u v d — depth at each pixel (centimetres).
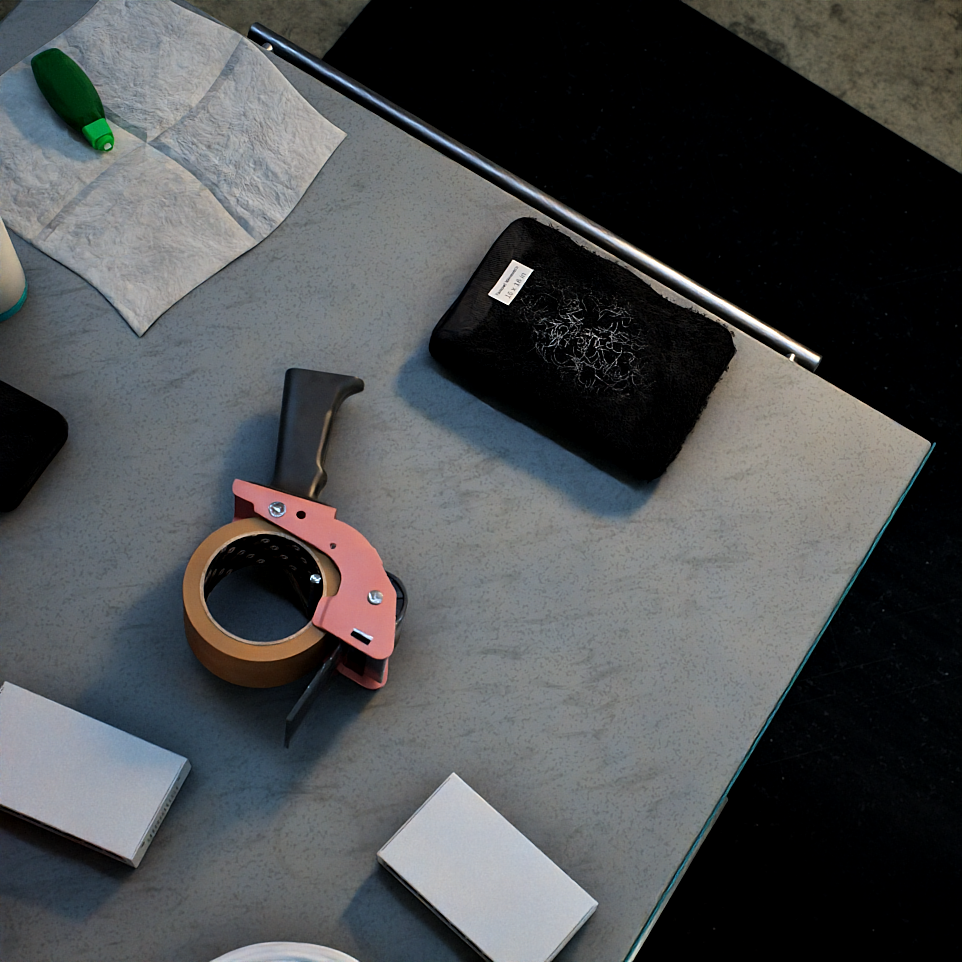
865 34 263.7
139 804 125.0
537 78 254.9
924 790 224.5
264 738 129.9
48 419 132.9
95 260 141.5
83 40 148.2
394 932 126.1
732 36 260.7
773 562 138.6
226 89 148.1
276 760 129.4
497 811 129.7
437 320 142.8
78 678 130.1
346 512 136.5
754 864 219.0
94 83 147.0
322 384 135.9
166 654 131.3
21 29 148.1
